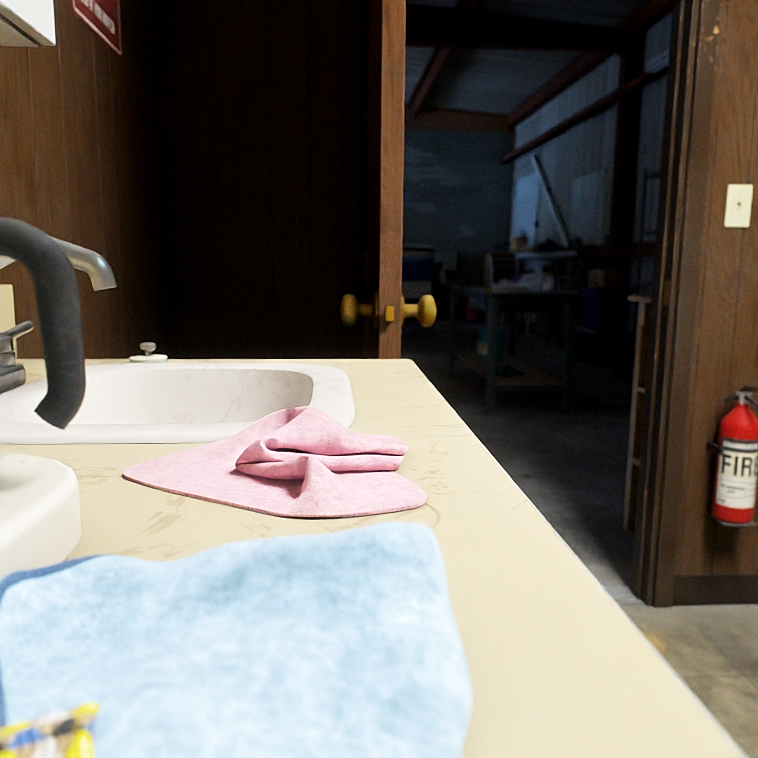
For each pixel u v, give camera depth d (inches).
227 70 72.62
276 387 33.79
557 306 197.04
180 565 10.12
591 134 361.35
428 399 27.55
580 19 313.55
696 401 81.79
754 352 81.29
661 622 81.78
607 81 340.73
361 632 8.22
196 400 33.88
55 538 11.35
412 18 295.10
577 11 306.08
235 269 75.91
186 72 72.39
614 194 312.42
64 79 46.36
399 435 21.75
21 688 8.37
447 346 352.19
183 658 8.28
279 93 73.31
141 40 65.38
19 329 30.38
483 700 8.59
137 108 63.97
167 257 75.24
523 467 143.68
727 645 76.98
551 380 198.75
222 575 9.60
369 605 8.47
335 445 18.01
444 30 296.70
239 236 75.38
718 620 82.38
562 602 11.10
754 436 78.14
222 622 8.79
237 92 73.03
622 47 302.58
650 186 295.02
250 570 9.41
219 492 15.95
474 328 451.79
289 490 16.10
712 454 82.98
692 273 78.74
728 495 79.71
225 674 7.74
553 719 8.25
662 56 259.94
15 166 39.11
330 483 15.32
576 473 139.92
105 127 54.82
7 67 38.16
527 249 434.76
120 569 10.24
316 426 17.94
